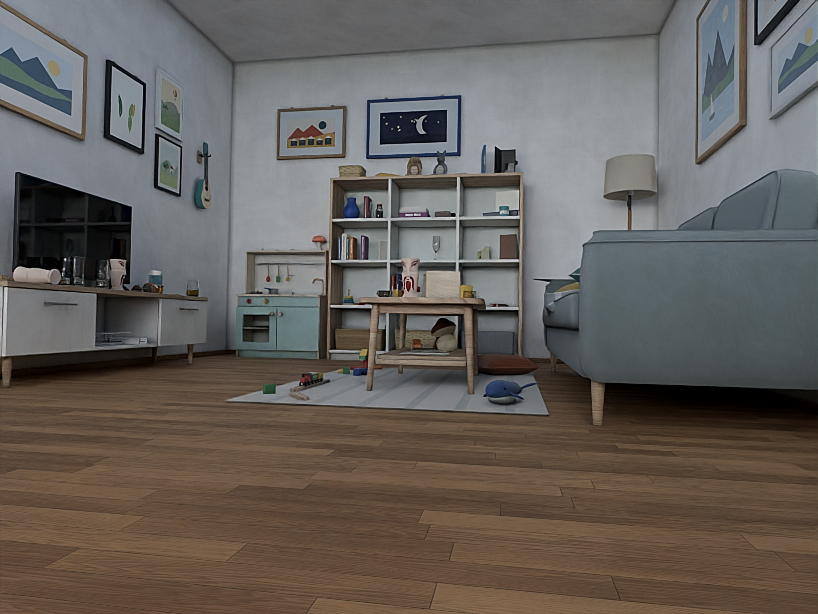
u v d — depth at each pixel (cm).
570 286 323.8
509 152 450.8
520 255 430.4
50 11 309.9
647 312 169.1
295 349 462.3
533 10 418.0
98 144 347.0
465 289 314.6
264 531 85.1
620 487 111.4
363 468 122.4
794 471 126.1
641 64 451.1
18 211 270.2
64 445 139.2
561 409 211.8
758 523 92.2
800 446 152.9
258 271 501.7
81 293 281.1
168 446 140.1
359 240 486.6
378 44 473.4
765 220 184.4
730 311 165.1
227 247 505.7
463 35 456.1
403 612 62.1
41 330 257.4
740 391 277.4
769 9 249.3
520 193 431.5
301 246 496.8
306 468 121.6
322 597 65.2
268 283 499.8
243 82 510.0
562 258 458.1
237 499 99.9
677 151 393.9
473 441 152.1
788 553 80.2
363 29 449.4
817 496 107.6
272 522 88.9
